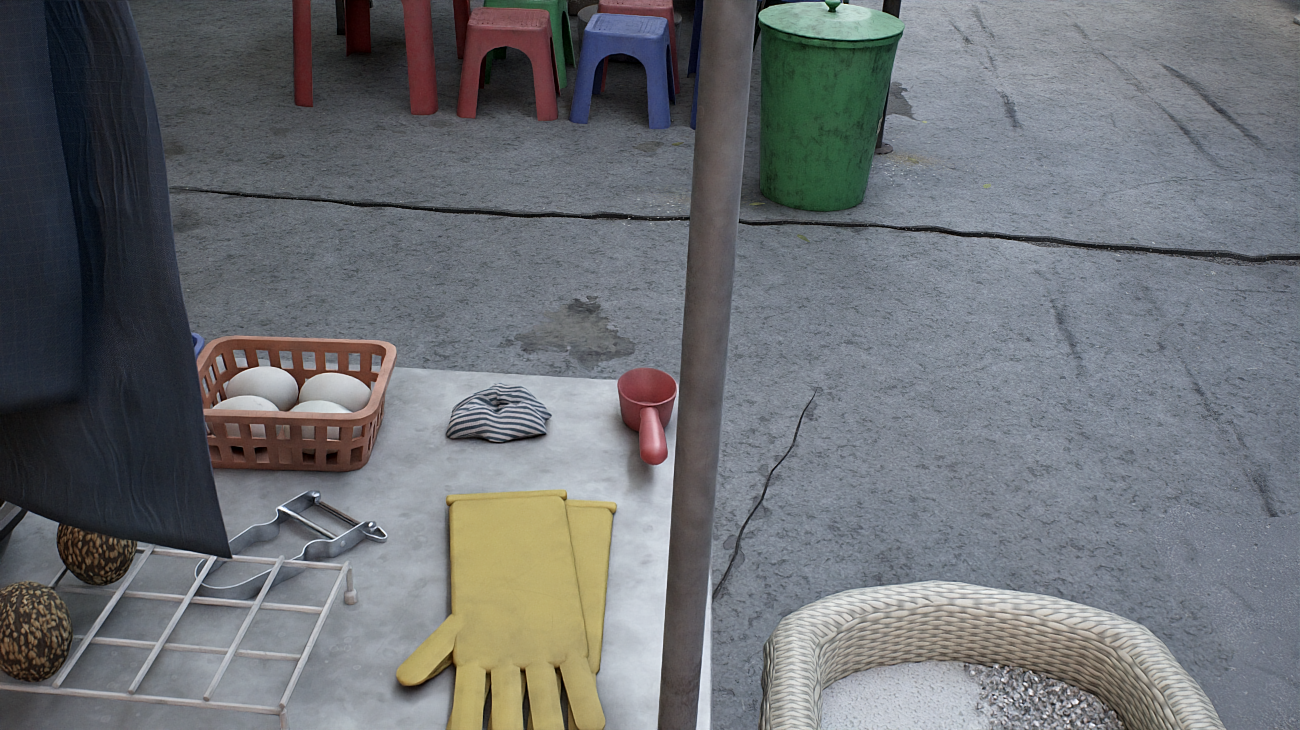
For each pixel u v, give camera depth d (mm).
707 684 856
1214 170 3609
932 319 2706
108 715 809
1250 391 2489
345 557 959
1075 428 2339
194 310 2600
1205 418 2390
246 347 1128
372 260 2846
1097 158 3657
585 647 865
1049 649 1082
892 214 3216
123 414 663
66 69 580
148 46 4241
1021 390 2454
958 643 1098
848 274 2888
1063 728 1044
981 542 2020
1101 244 3111
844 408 2366
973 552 1996
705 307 586
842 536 2018
